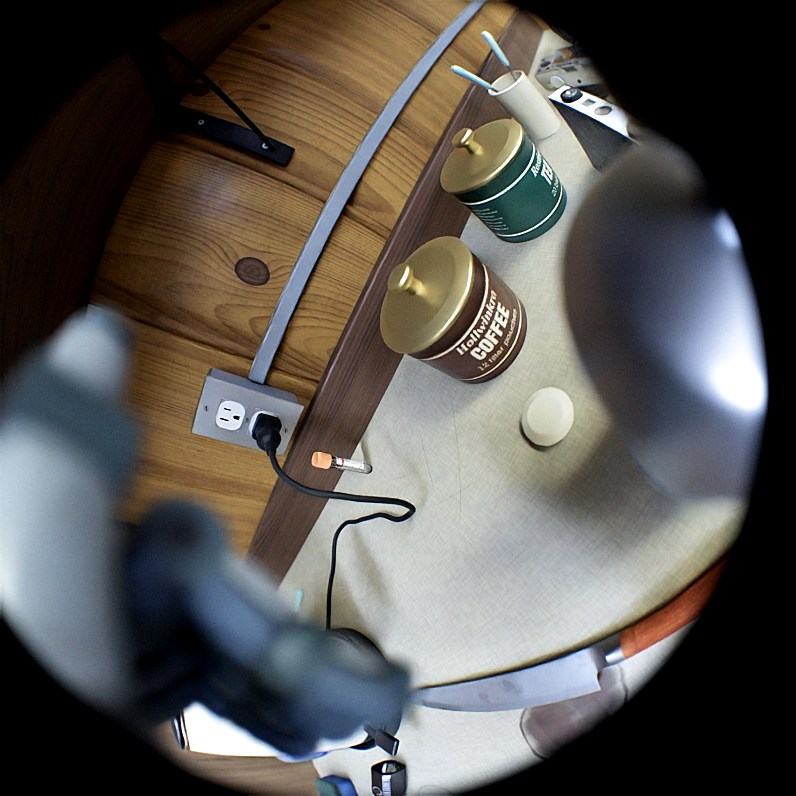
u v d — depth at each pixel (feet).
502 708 0.340
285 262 0.966
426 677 0.578
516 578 0.535
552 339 0.653
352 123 0.811
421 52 0.694
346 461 1.102
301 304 1.049
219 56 0.503
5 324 0.303
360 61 0.675
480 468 0.749
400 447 1.068
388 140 0.881
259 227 0.883
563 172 0.653
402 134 0.884
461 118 0.848
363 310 1.070
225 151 0.722
